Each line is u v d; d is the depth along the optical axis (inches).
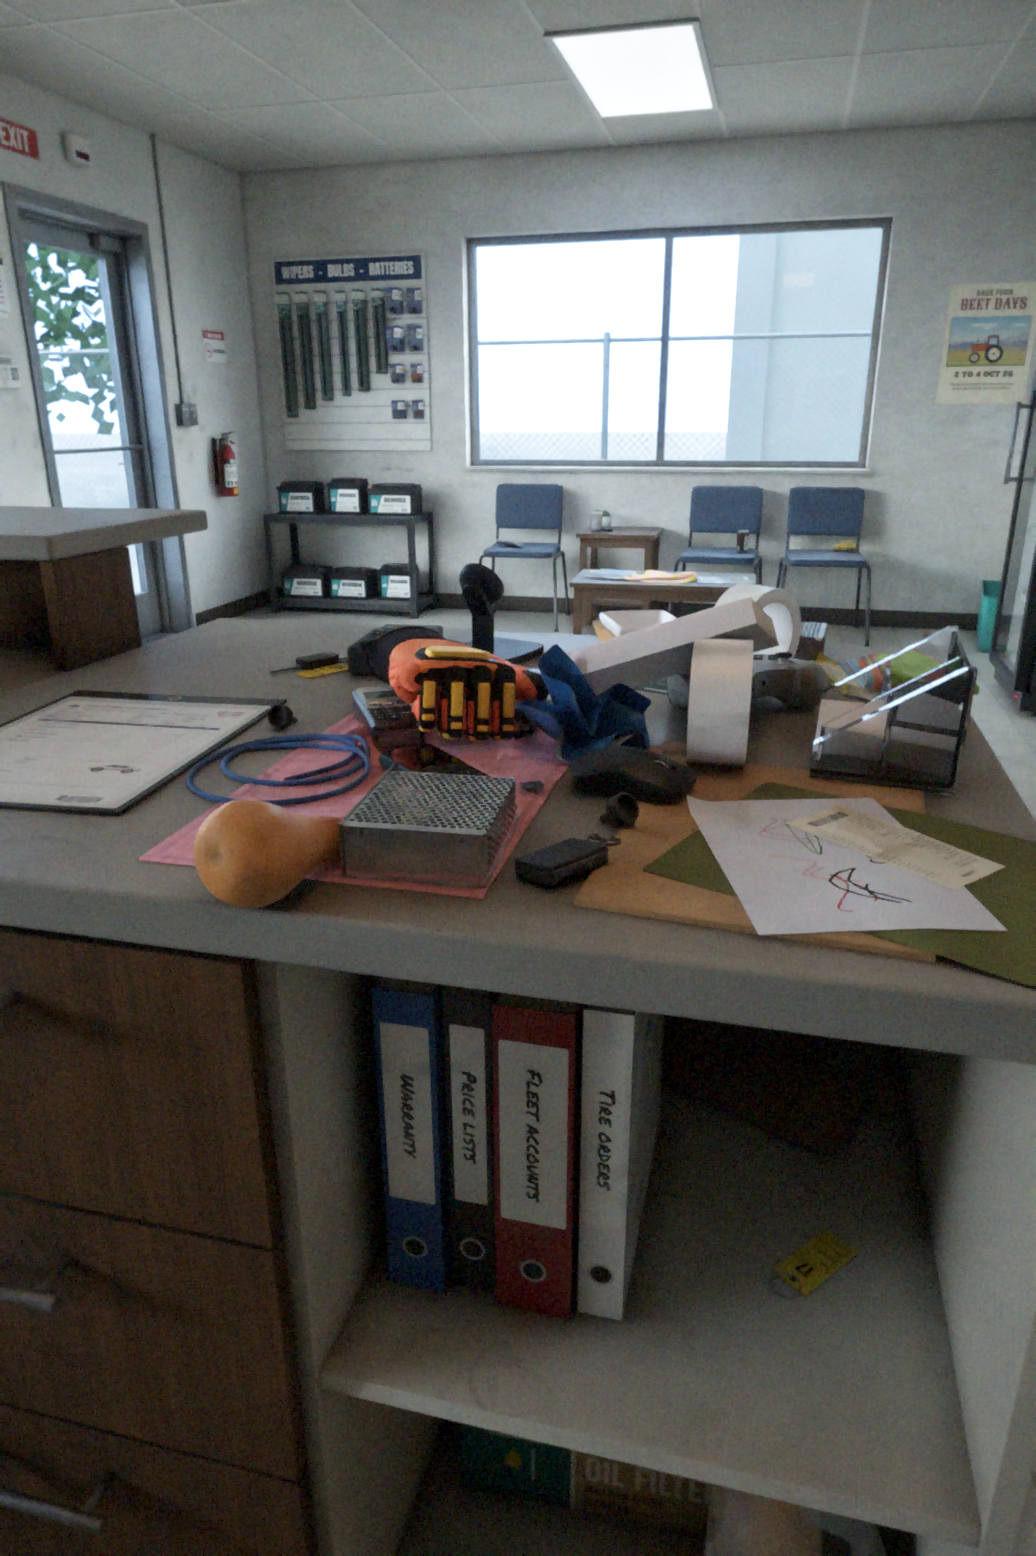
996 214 204.66
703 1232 36.28
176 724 38.99
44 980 27.13
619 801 29.09
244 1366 30.38
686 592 191.05
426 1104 31.30
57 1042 27.79
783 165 211.07
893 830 28.36
